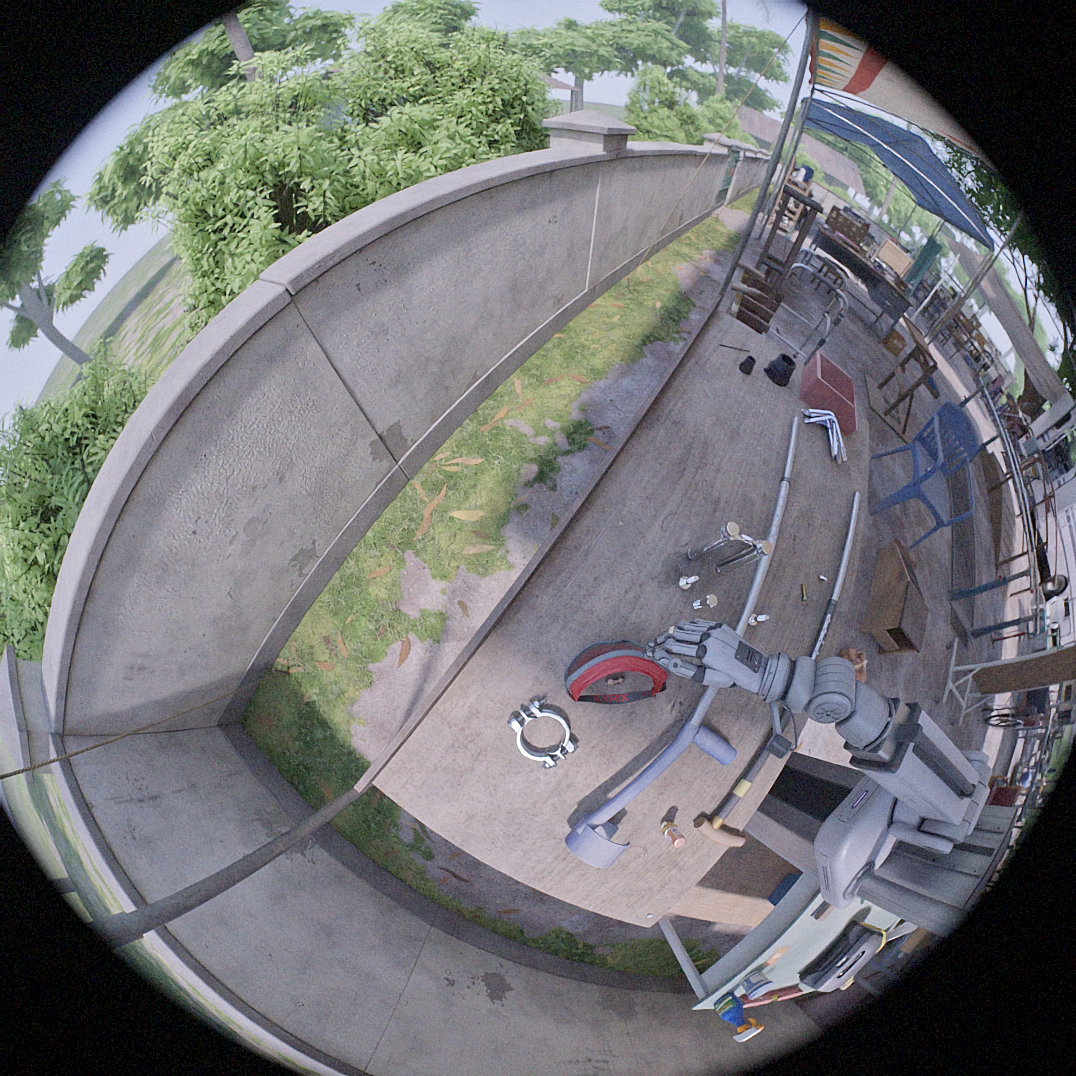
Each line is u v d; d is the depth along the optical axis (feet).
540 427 5.268
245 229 4.063
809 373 2.198
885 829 0.579
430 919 2.374
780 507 1.823
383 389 3.450
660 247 7.359
